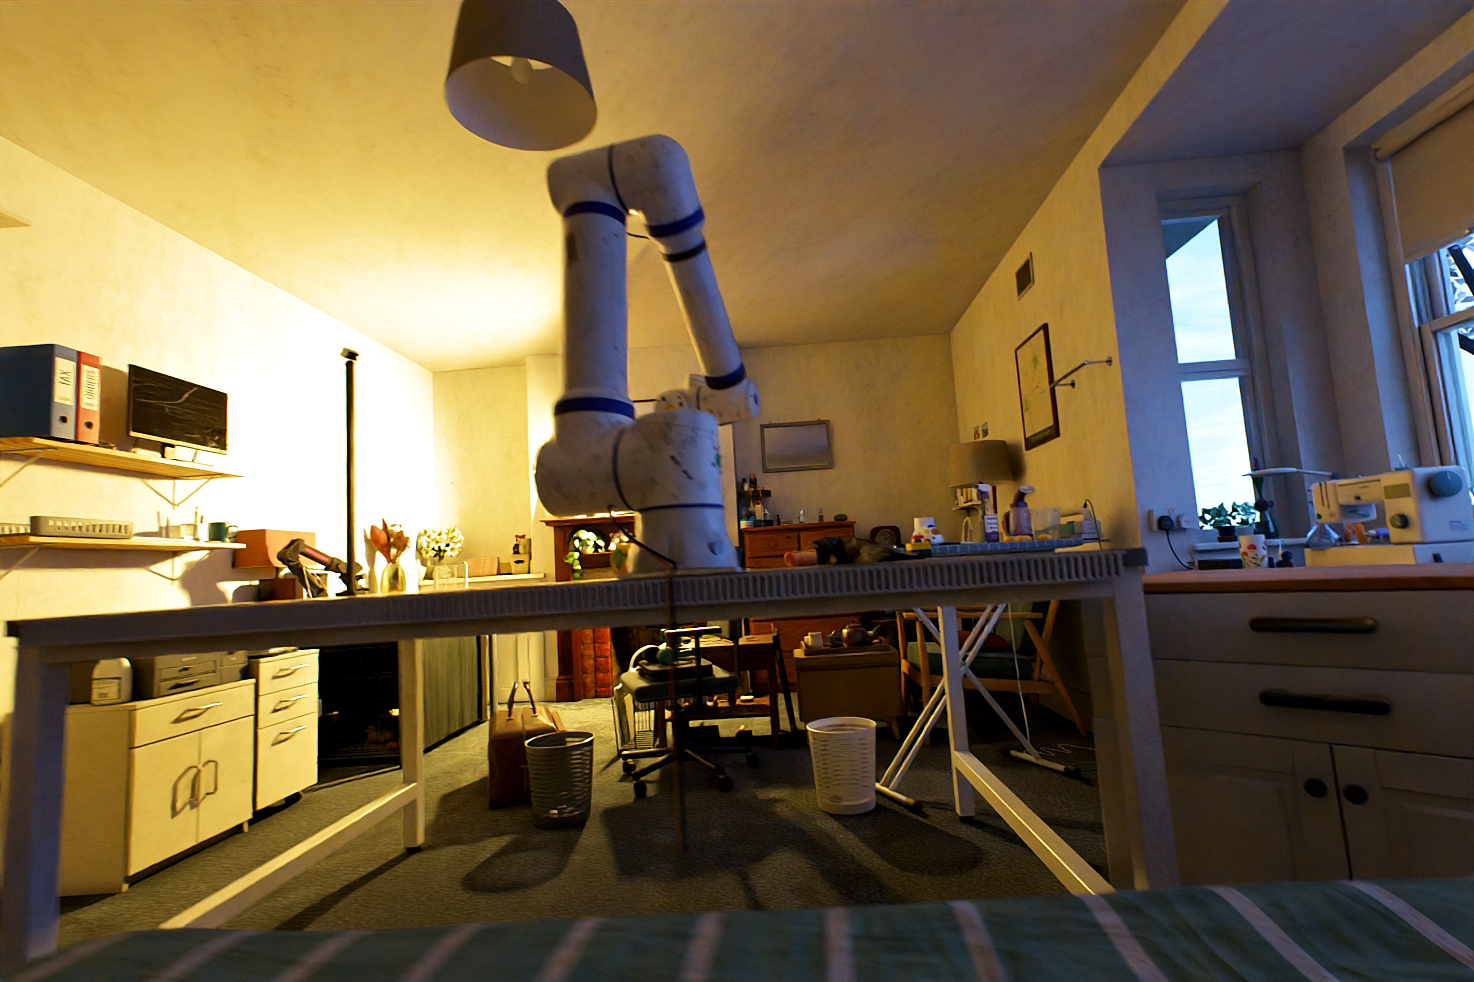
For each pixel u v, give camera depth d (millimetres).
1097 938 458
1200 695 1335
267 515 3755
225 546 3156
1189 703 1347
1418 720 1126
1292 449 2835
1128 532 2884
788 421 5492
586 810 2562
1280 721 1249
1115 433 2937
